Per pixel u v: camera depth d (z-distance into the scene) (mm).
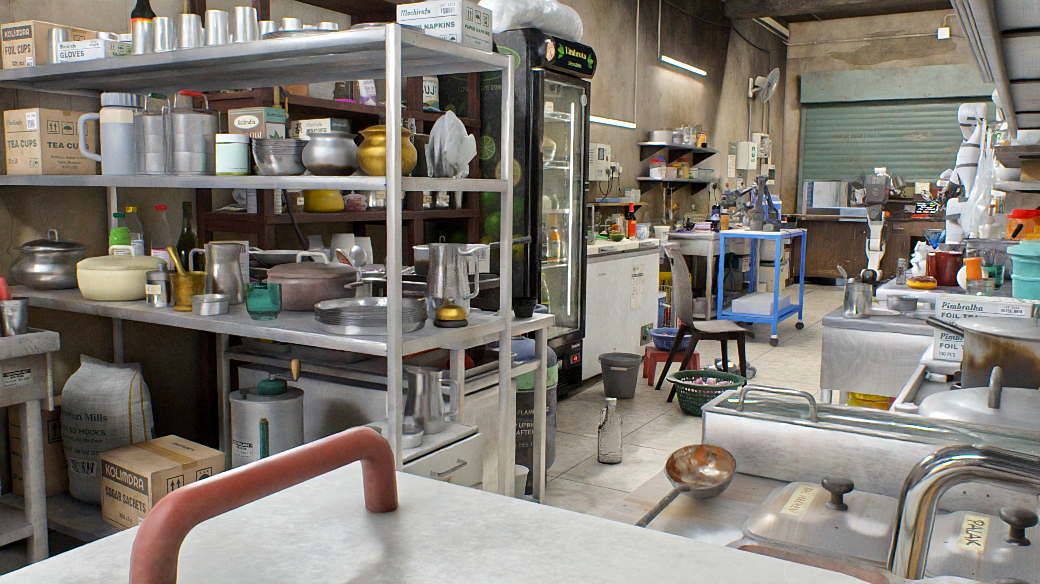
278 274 2278
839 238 10748
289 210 3217
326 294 2282
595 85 6381
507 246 2192
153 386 3288
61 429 2747
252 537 352
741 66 9463
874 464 962
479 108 4368
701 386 4423
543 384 2860
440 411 2131
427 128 4511
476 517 376
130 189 3144
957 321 1502
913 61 10350
